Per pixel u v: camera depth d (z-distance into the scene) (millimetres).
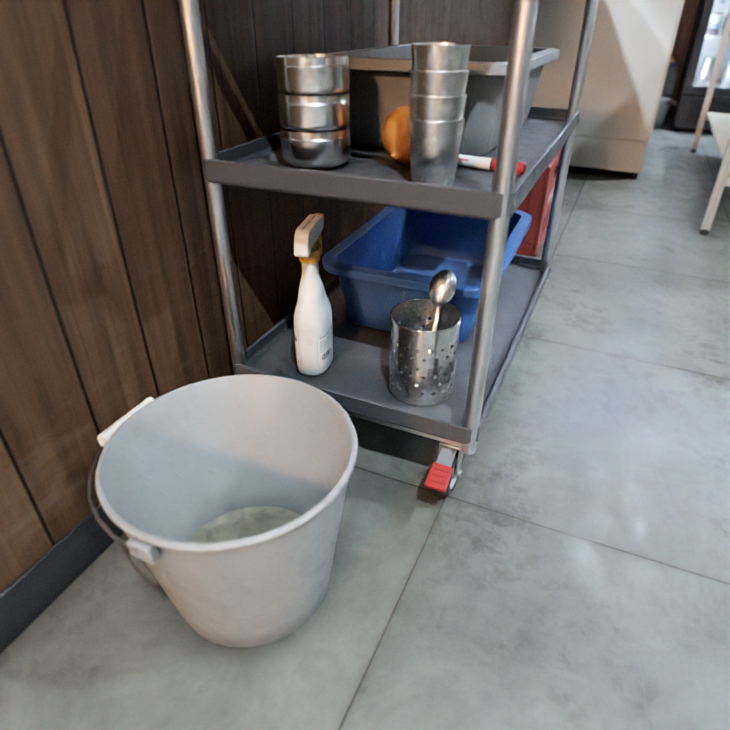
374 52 1029
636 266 1755
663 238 1974
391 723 628
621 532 861
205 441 798
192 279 883
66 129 620
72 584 782
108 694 653
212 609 629
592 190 2494
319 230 886
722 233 2027
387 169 808
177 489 783
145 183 747
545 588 778
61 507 741
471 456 1011
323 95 734
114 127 679
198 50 699
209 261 911
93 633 719
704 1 3385
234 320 917
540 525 875
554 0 2430
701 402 1146
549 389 1187
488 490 939
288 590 640
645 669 677
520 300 1225
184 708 641
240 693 657
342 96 749
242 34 852
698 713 631
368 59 813
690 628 722
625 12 2344
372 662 690
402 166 824
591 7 1050
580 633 720
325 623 735
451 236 1390
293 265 1166
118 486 655
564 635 718
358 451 1023
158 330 838
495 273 681
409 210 1394
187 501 803
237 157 849
